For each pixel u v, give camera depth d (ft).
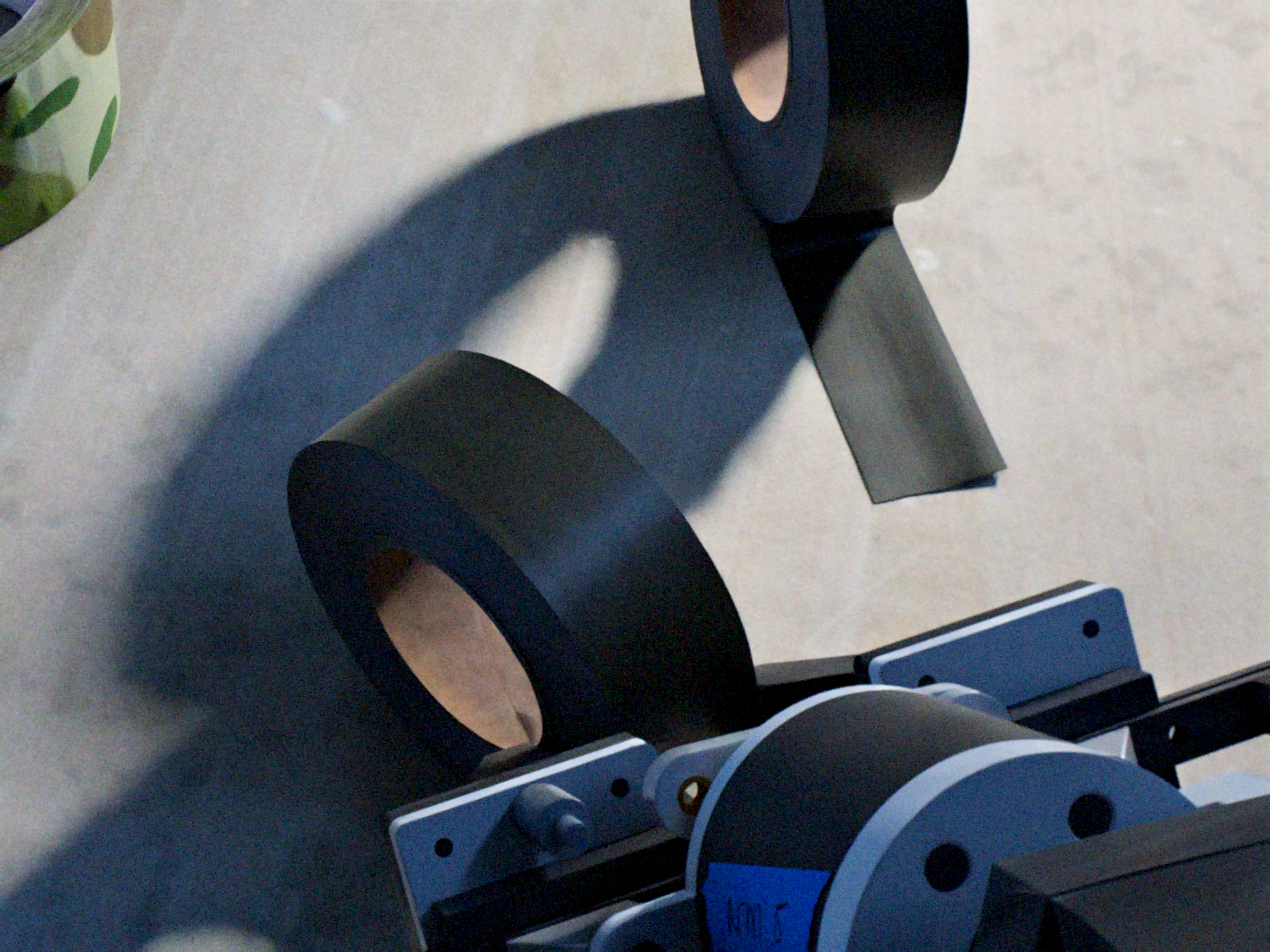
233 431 1.776
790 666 1.464
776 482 1.736
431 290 1.847
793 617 1.671
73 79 1.820
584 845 1.163
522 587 1.361
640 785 1.229
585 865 1.202
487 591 1.401
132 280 1.862
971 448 1.743
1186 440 1.747
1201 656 1.644
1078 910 0.822
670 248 1.864
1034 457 1.742
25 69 1.761
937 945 0.991
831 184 1.719
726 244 1.865
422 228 1.883
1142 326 1.808
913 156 1.709
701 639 1.384
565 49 1.990
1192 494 1.720
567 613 1.348
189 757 1.622
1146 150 1.908
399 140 1.937
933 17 1.651
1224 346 1.795
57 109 1.821
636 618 1.363
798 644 1.659
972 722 1.067
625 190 1.900
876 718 1.101
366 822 1.590
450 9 2.020
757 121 1.818
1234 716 1.252
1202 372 1.782
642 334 1.817
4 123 1.785
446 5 2.023
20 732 1.637
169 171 1.925
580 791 1.223
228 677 1.657
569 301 1.837
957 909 0.992
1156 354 1.792
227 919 1.554
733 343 1.810
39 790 1.611
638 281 1.847
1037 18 1.995
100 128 1.903
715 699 1.405
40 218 1.889
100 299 1.852
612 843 1.224
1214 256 1.844
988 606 1.672
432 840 1.210
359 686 1.650
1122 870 0.843
